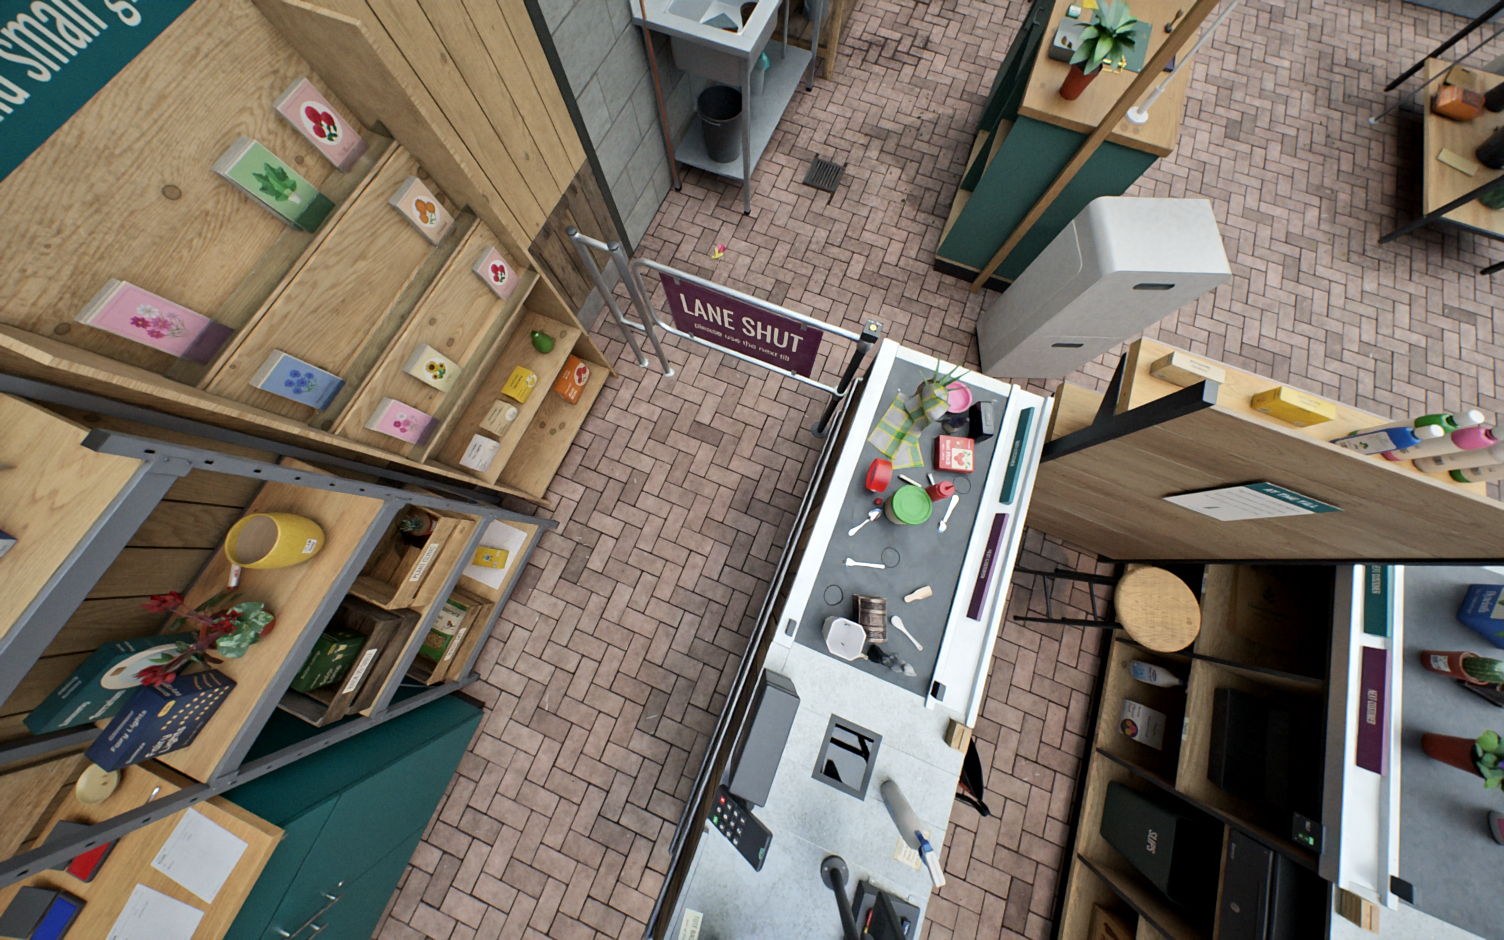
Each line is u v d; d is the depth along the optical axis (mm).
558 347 1781
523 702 1894
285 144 936
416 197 1110
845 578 1206
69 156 701
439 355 1254
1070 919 1621
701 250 2503
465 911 1703
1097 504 1499
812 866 1035
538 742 1855
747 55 1740
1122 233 1491
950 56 2917
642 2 1711
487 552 1861
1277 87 2869
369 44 807
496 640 1958
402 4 1051
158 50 742
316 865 1188
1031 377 2290
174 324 842
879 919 812
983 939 1694
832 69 2805
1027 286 1899
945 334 2375
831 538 1234
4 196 663
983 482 1279
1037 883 1742
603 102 1813
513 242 1315
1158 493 1268
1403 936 1009
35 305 723
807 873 1031
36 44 642
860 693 1132
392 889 1633
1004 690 1922
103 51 695
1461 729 1121
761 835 906
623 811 1795
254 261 959
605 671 1929
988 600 1200
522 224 1652
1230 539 1360
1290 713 1436
